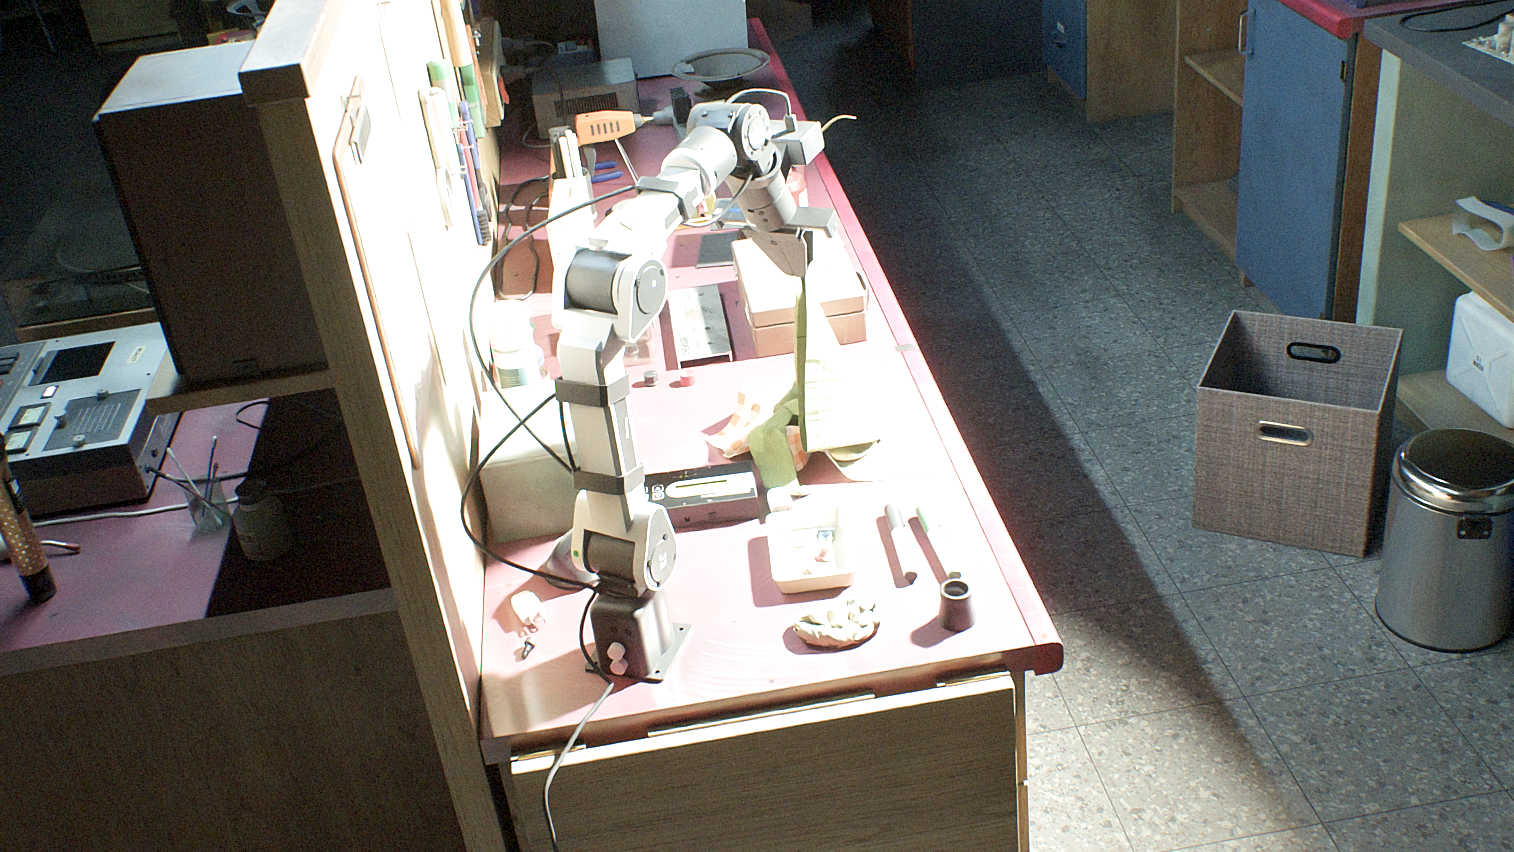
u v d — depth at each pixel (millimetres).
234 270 1589
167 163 1525
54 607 1828
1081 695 2709
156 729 1856
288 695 1856
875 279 2313
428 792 1958
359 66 1473
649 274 1437
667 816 1565
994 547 1705
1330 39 3202
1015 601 1620
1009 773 1596
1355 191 3297
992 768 1589
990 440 3454
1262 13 3512
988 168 4800
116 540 1940
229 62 1596
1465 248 3056
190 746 1875
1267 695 2657
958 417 3553
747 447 1894
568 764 1515
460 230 2095
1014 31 5422
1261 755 2538
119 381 2120
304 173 1224
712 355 2134
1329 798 2442
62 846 1926
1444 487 2560
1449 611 2655
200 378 1643
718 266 2412
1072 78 5050
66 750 1854
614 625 1553
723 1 3185
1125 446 3372
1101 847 2408
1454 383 3299
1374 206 3208
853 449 1877
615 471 1488
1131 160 4728
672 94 2885
